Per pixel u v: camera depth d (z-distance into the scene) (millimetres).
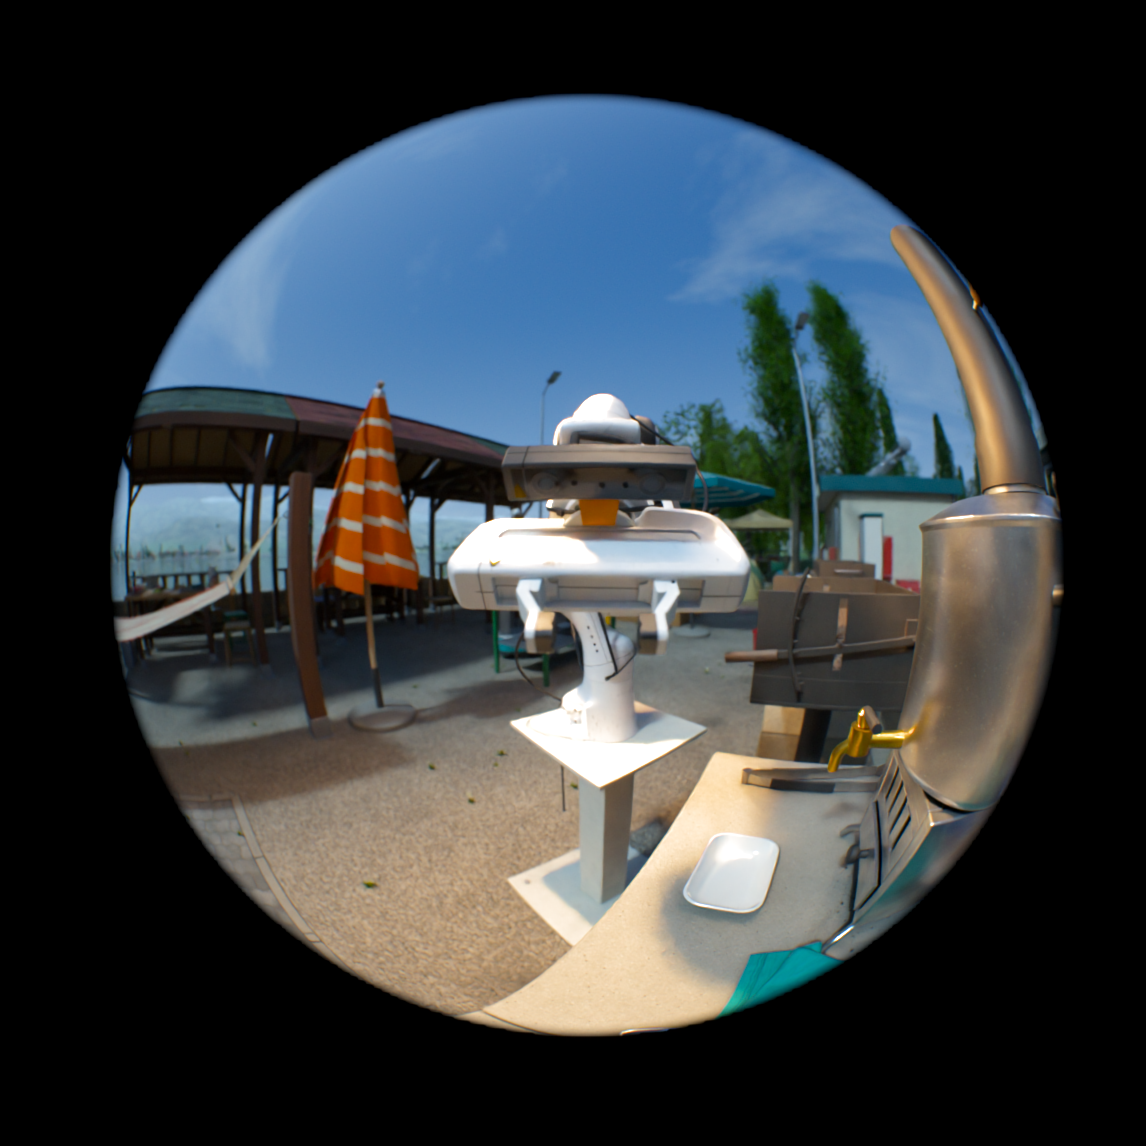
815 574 1597
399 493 2074
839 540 7460
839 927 138
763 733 1390
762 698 760
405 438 3230
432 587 6344
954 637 153
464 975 405
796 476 13076
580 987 142
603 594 239
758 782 469
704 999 100
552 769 1645
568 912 735
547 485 232
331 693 2265
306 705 1576
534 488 234
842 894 193
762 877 264
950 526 162
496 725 2116
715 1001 90
